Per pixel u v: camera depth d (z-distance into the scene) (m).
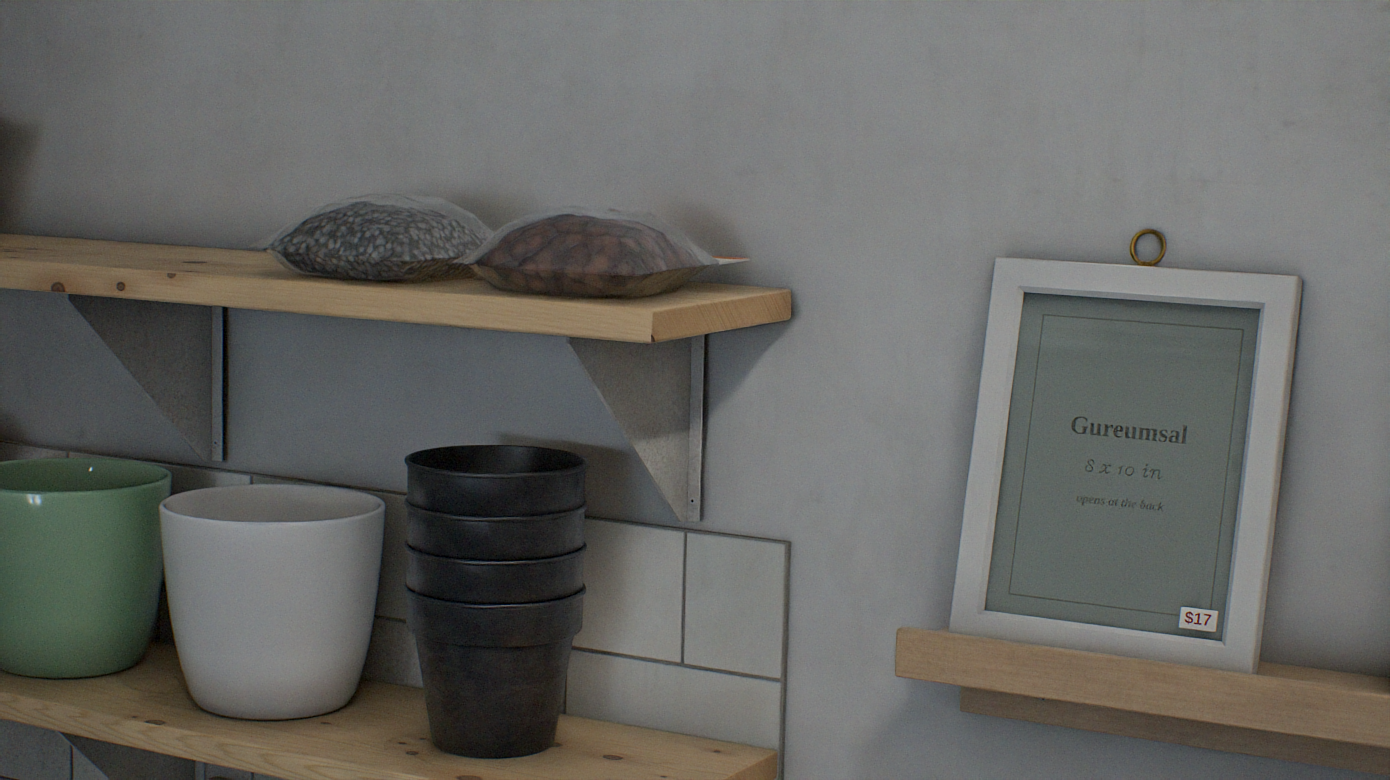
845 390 1.699
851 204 1.684
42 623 1.850
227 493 1.876
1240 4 1.542
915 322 1.669
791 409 1.721
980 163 1.636
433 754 1.703
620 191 1.770
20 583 1.843
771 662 1.738
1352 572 1.542
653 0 1.742
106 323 1.837
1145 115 1.578
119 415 2.019
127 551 1.866
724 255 1.735
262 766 1.712
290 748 1.706
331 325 1.905
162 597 2.006
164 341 1.898
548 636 1.681
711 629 1.759
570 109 1.784
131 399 2.011
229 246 1.947
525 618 1.669
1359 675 1.539
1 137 2.055
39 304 2.051
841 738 1.726
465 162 1.832
